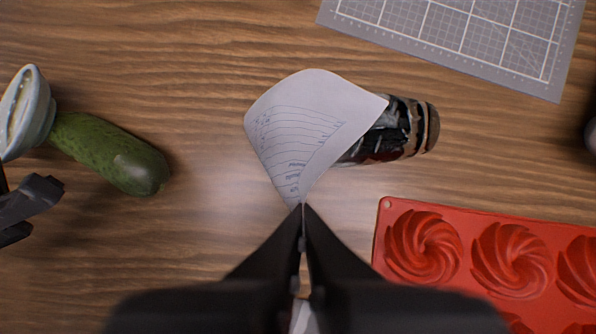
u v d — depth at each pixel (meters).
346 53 0.295
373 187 0.286
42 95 0.216
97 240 0.274
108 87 0.284
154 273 0.274
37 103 0.209
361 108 0.204
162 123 0.284
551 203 0.290
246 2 0.295
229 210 0.280
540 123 0.296
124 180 0.220
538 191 0.291
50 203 0.134
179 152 0.282
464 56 0.296
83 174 0.278
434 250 0.269
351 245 0.281
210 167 0.282
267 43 0.293
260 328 0.052
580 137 0.296
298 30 0.295
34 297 0.269
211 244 0.277
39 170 0.277
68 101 0.282
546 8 0.303
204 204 0.280
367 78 0.293
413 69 0.296
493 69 0.296
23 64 0.283
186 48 0.290
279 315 0.067
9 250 0.271
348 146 0.147
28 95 0.253
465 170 0.290
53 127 0.234
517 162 0.292
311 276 0.100
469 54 0.296
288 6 0.296
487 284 0.269
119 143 0.226
